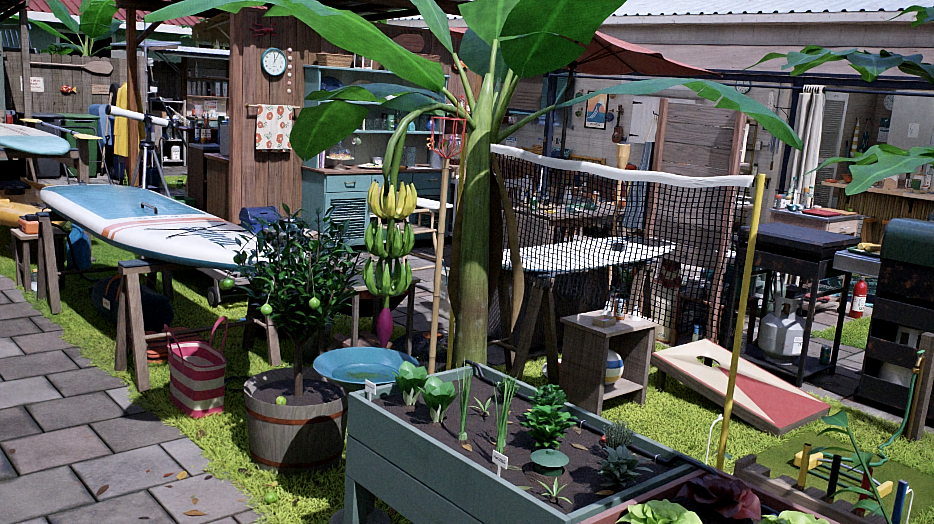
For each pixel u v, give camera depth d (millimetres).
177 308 6091
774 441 4433
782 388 4963
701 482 2283
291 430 3628
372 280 3226
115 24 16430
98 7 14951
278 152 8019
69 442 3894
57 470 3624
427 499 2489
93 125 12239
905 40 9851
